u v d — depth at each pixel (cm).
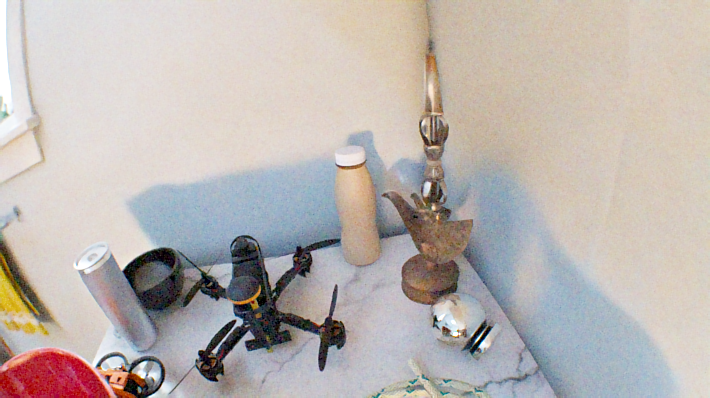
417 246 39.7
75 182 43.3
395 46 42.1
